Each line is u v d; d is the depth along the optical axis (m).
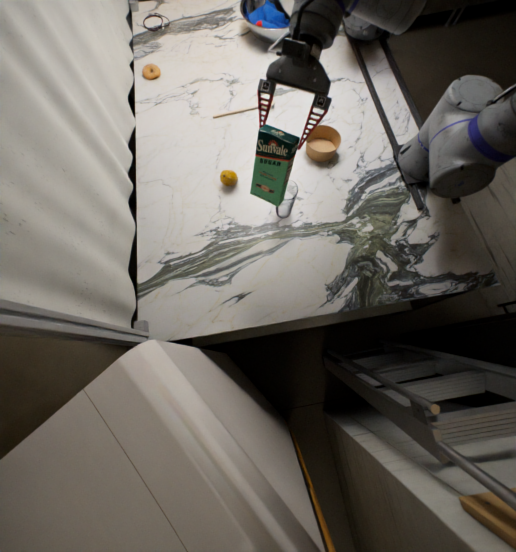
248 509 0.429
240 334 1.363
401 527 0.658
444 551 0.486
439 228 1.016
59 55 0.773
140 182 1.110
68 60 0.801
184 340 1.227
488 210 1.501
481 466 0.619
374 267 0.969
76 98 0.827
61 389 1.513
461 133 0.757
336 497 1.328
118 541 0.415
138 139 1.186
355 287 0.946
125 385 0.486
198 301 0.939
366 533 1.002
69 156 0.712
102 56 1.028
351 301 0.929
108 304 0.788
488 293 1.593
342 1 0.488
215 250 1.002
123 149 1.082
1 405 1.494
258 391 1.429
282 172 0.627
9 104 0.560
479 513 0.450
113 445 0.456
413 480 0.604
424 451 0.736
